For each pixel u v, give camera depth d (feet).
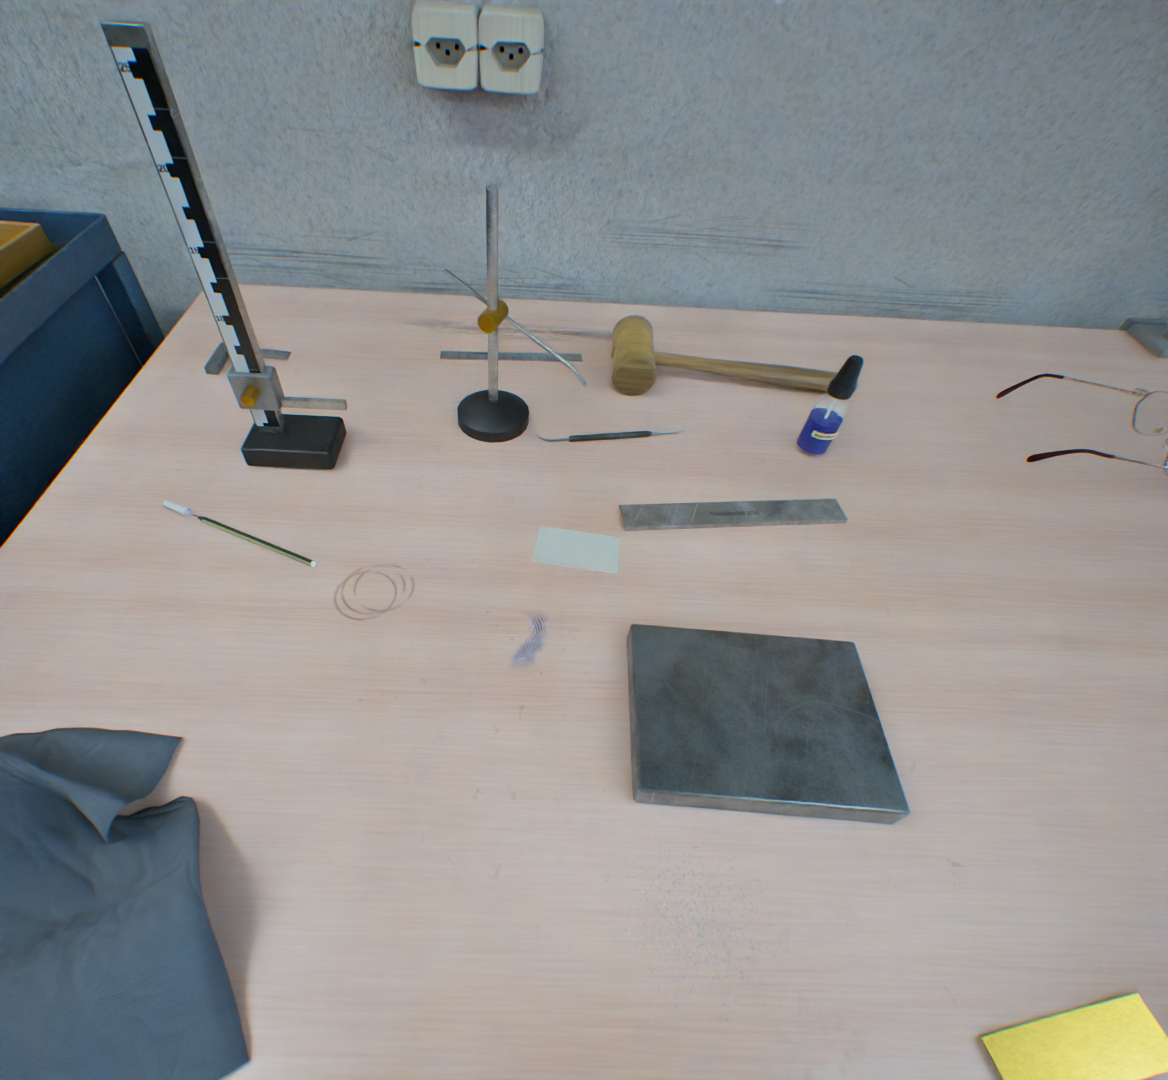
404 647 1.394
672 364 2.109
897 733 1.310
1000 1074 0.933
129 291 2.308
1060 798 1.233
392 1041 0.935
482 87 2.006
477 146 2.255
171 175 1.239
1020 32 1.977
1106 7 1.927
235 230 2.503
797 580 1.580
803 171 2.300
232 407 1.946
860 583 1.583
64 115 2.202
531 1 1.940
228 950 1.002
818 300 2.691
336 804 1.161
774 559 1.624
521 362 2.194
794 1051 0.949
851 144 2.229
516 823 1.153
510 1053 0.932
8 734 1.220
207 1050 0.898
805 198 2.372
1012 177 2.303
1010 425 2.077
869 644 1.458
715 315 2.489
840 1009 0.987
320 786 1.181
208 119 2.204
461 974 0.995
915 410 2.109
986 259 2.541
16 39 2.037
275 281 2.668
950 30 1.977
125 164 2.322
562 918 1.054
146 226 2.497
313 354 2.166
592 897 1.077
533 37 1.902
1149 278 2.590
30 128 2.235
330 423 1.801
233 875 1.074
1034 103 2.124
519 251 2.549
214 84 2.123
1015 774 1.262
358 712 1.285
